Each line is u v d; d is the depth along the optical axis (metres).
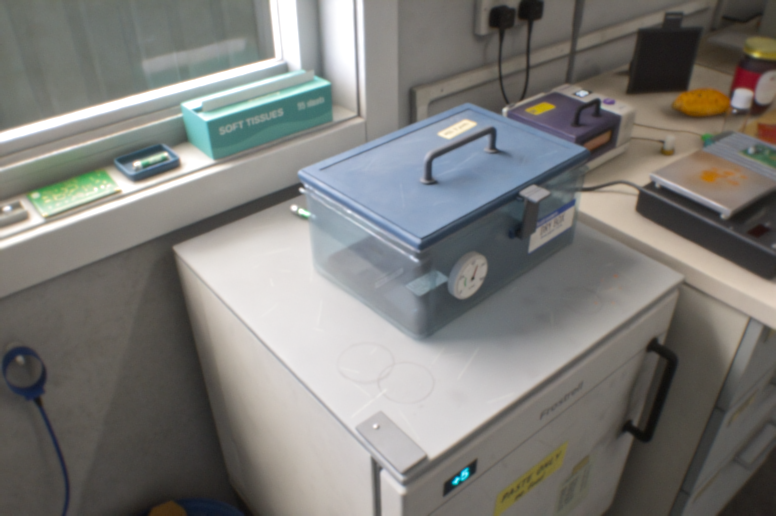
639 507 1.113
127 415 1.030
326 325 0.768
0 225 0.794
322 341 0.746
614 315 0.776
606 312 0.781
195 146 0.964
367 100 1.032
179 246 0.901
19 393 0.858
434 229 0.669
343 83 1.050
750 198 0.863
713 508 1.244
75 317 0.896
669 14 1.233
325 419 0.692
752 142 1.001
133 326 0.964
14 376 0.875
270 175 0.978
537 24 1.237
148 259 0.930
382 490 0.645
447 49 1.118
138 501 1.130
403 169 0.775
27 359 0.877
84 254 0.844
